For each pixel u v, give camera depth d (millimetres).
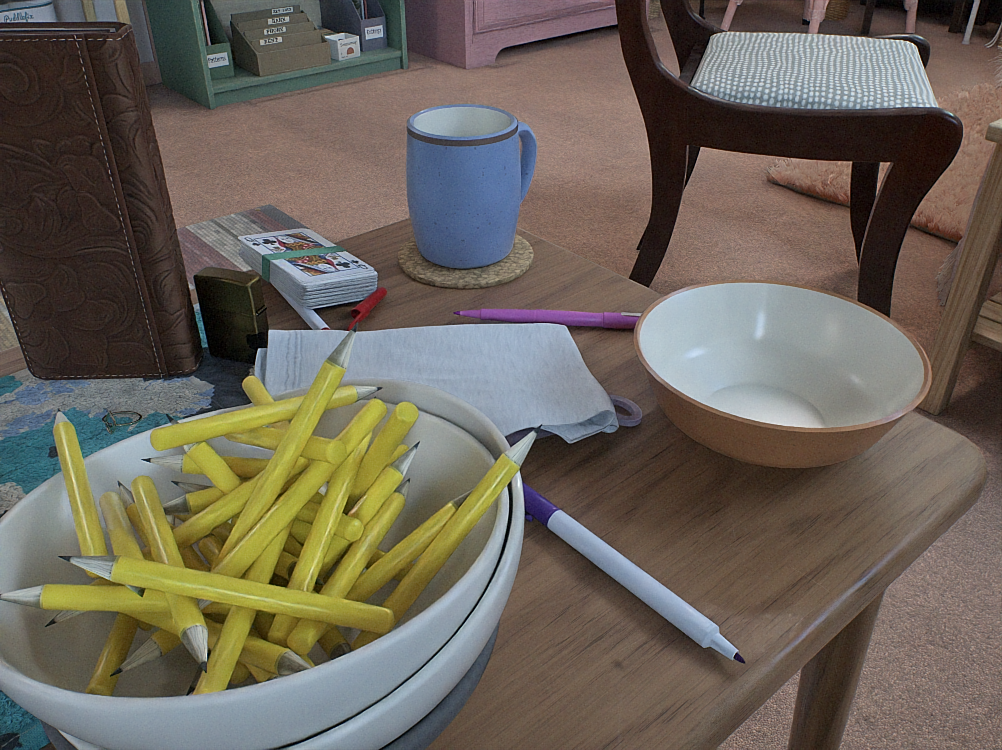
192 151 2365
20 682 208
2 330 1579
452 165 580
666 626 367
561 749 320
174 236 485
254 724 206
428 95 2791
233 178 2202
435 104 2712
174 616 234
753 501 431
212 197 2100
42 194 451
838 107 1244
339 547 279
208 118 2600
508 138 587
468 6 2942
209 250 1851
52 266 473
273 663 232
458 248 614
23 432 472
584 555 396
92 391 504
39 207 455
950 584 1081
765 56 1374
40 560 282
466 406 312
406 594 263
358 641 264
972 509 1193
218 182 2180
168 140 2438
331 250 622
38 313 488
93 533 267
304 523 290
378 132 2494
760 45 1431
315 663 280
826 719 562
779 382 501
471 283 612
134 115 434
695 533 413
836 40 1461
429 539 269
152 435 269
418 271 627
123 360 507
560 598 380
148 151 448
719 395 493
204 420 280
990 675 971
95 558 231
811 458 412
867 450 464
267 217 1992
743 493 436
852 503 430
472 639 239
